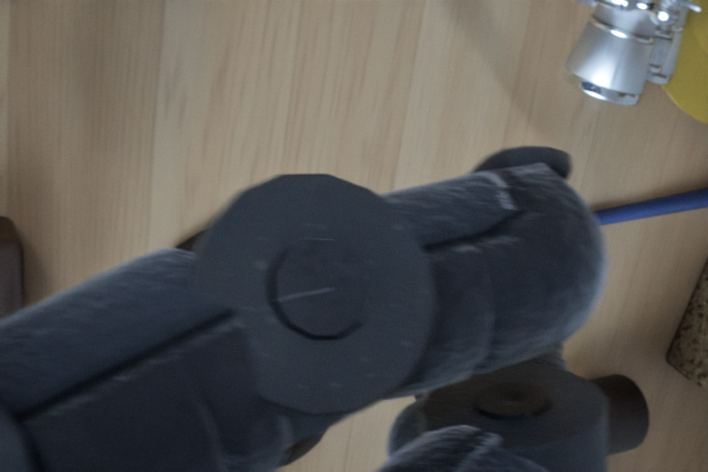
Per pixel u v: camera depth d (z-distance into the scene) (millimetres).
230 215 73
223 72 310
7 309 287
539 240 81
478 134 368
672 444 526
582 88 309
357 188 76
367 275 74
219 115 316
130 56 294
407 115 350
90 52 287
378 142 349
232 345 69
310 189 75
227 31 304
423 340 74
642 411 443
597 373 466
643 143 411
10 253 280
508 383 95
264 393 69
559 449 84
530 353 85
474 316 78
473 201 82
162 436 66
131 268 72
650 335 472
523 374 97
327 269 73
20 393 64
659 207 424
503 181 84
